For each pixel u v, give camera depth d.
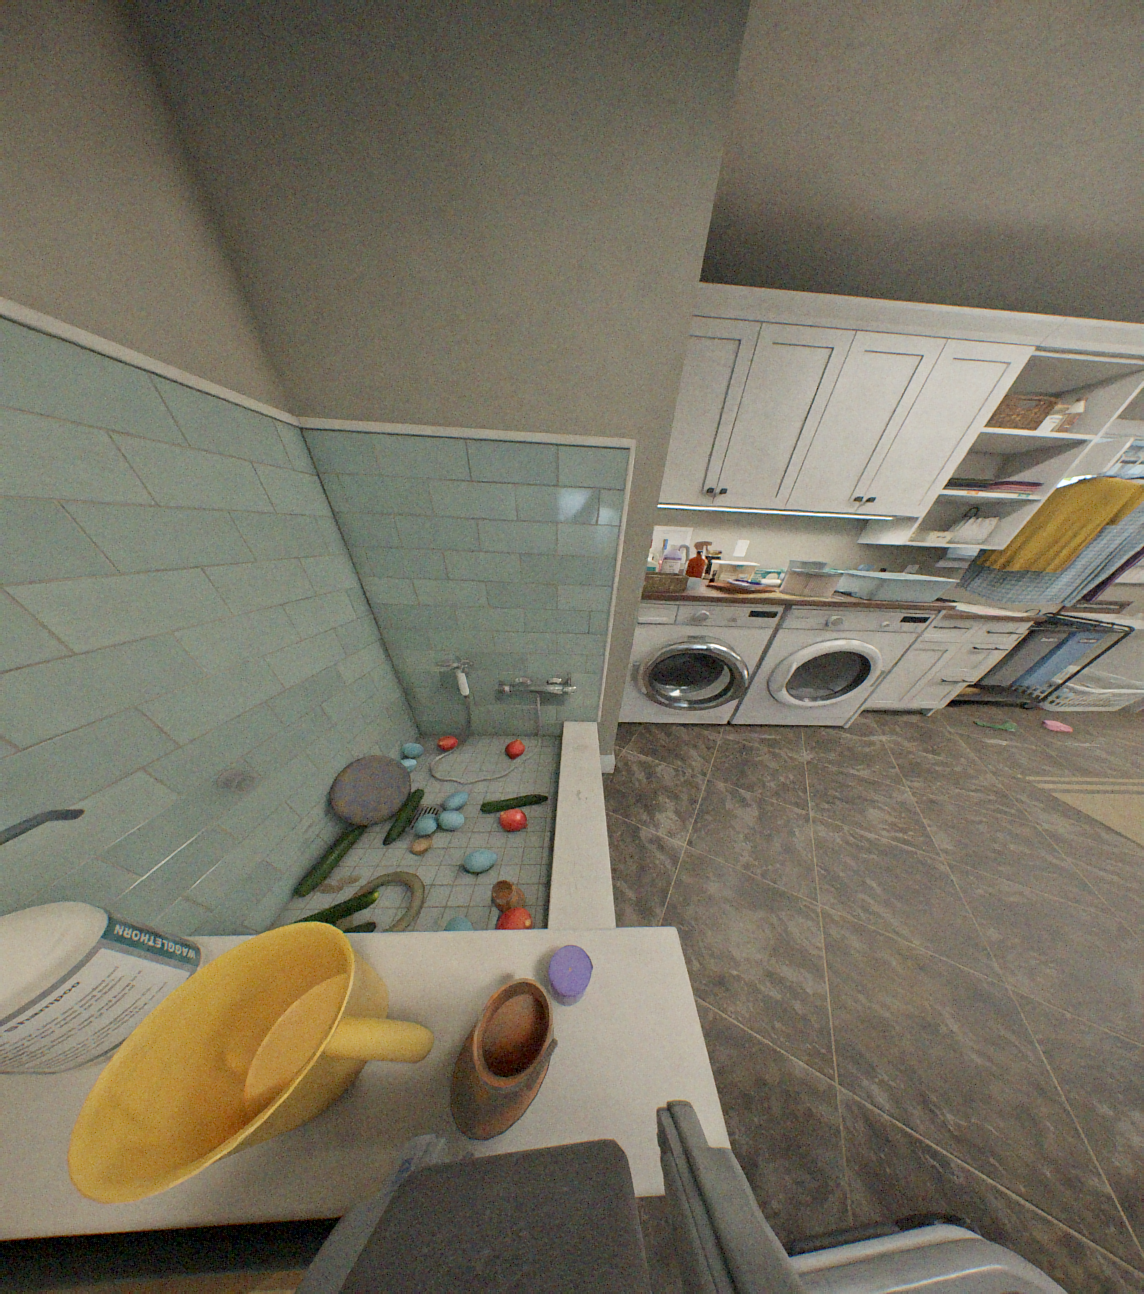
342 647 0.811
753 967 0.807
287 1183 0.170
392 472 0.711
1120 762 1.690
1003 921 0.935
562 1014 0.234
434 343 0.595
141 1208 0.162
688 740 1.697
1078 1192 0.542
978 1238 0.417
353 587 0.840
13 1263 0.175
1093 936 0.909
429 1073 0.206
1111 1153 0.579
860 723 1.940
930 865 1.090
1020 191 0.864
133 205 0.412
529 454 0.698
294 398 0.637
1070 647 1.917
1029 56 0.629
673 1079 0.208
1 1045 0.160
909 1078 0.650
